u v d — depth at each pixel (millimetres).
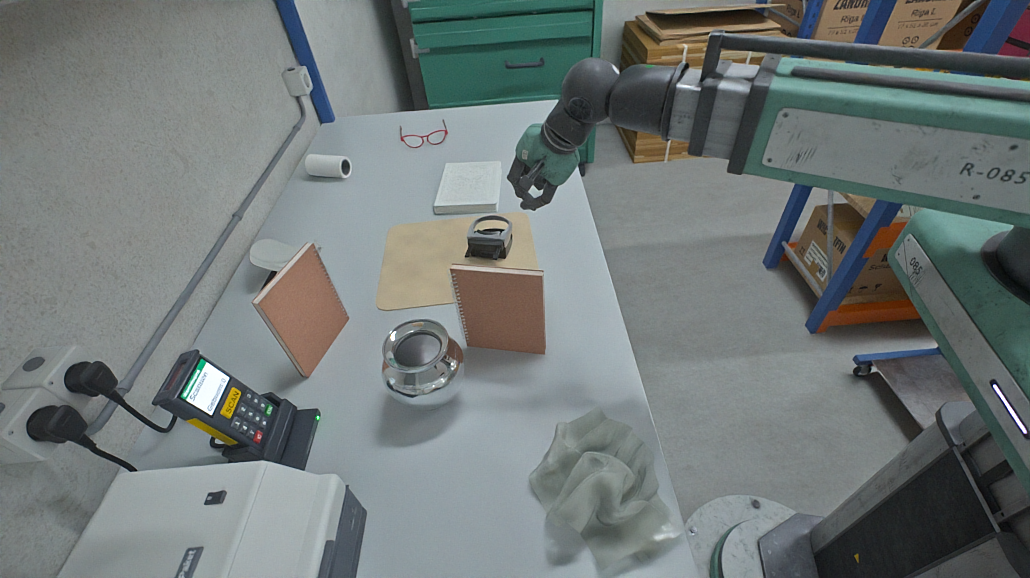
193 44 930
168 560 423
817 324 1806
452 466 648
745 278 2102
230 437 595
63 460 605
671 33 2402
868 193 438
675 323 1932
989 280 445
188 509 456
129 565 422
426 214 1104
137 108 775
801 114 421
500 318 734
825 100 407
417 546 576
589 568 548
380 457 664
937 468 776
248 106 1111
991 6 1070
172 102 858
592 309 851
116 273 708
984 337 428
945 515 751
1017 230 443
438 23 2184
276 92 1254
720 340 1854
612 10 2821
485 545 572
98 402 661
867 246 1529
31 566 557
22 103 591
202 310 892
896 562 856
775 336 1853
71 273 637
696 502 1411
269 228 1098
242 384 631
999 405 406
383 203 1150
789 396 1655
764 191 2597
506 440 672
